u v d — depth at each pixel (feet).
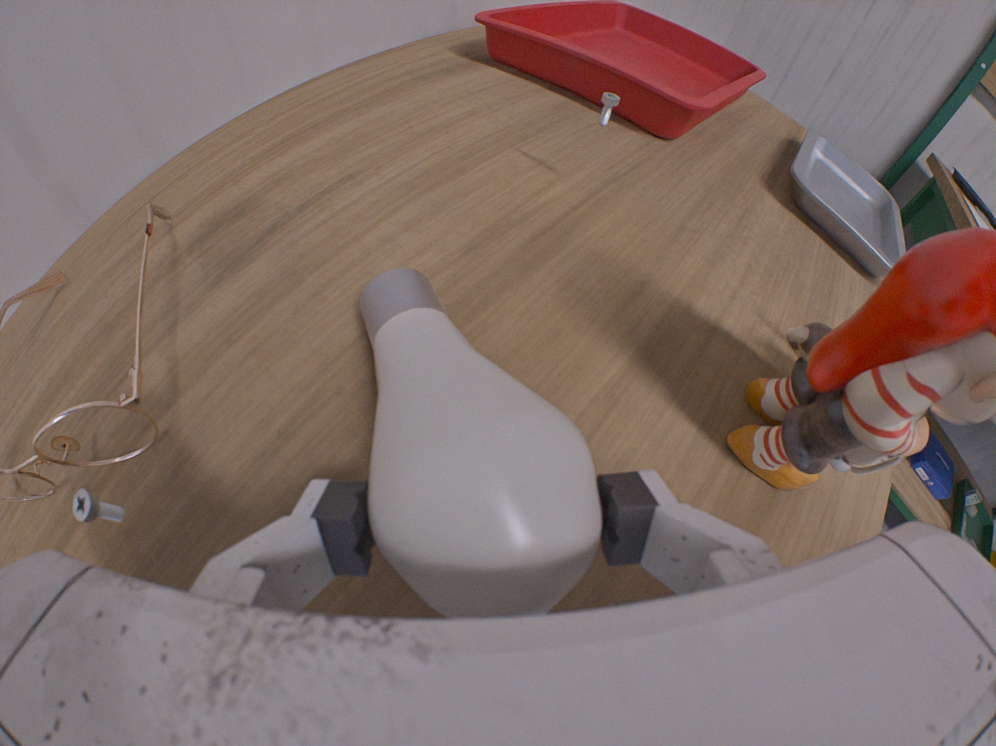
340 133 0.621
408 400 0.278
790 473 0.408
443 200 0.564
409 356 0.320
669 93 0.601
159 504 0.337
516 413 0.255
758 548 0.206
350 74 0.737
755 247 0.630
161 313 0.431
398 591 0.352
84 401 0.359
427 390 0.278
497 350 0.470
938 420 3.649
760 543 0.210
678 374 0.491
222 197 0.530
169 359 0.407
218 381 0.407
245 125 0.625
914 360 0.209
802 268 0.635
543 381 0.462
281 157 0.581
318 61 0.715
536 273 0.525
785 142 0.904
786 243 0.658
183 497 0.347
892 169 2.418
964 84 1.203
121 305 0.425
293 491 0.374
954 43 1.032
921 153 2.048
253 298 0.458
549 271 0.529
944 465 2.854
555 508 0.233
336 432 0.406
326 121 0.638
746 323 0.547
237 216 0.514
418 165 0.595
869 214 0.816
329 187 0.555
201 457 0.369
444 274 0.506
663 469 0.437
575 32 0.965
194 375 0.405
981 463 3.221
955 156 1.797
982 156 1.530
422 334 0.337
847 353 0.266
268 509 0.362
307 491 0.265
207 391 0.400
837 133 2.702
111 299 0.426
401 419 0.268
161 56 0.392
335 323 0.458
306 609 0.329
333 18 0.639
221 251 0.483
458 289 0.499
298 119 0.638
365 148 0.605
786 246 0.654
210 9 0.396
